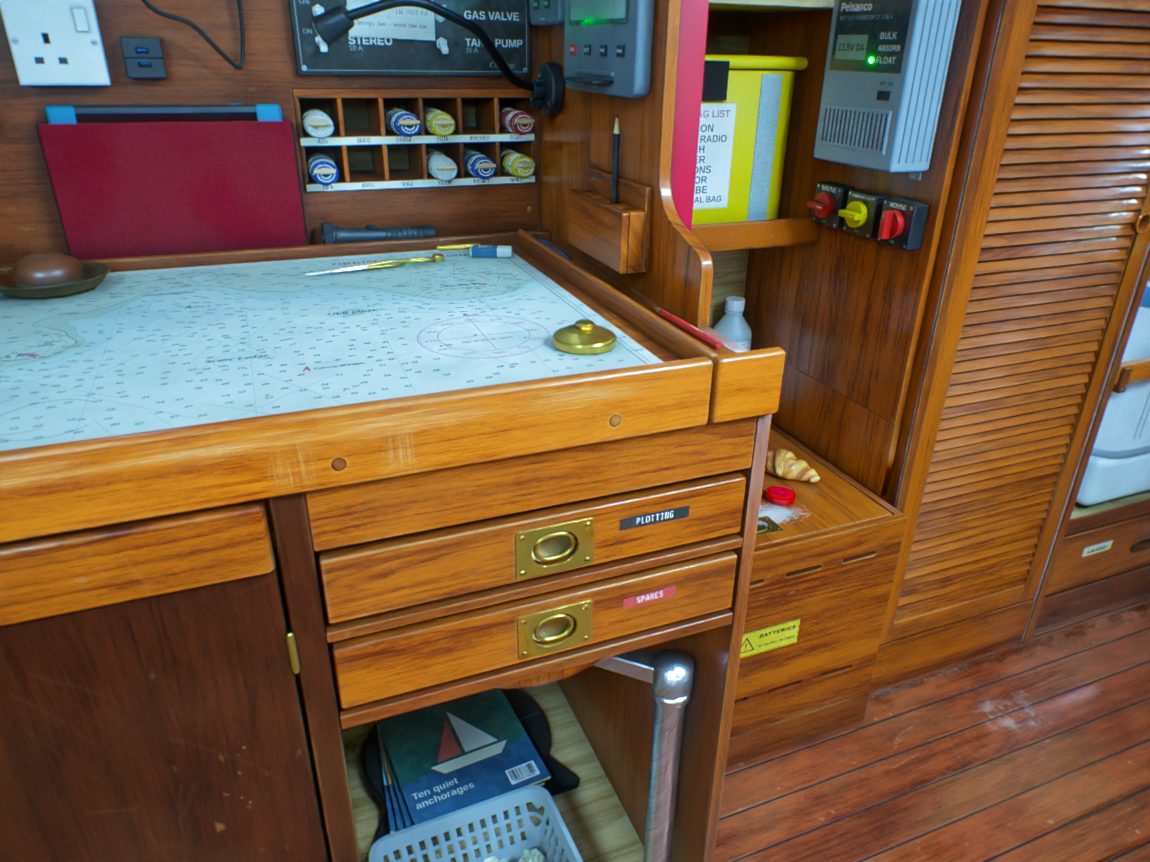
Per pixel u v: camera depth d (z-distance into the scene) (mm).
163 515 543
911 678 1666
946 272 1234
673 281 830
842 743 1506
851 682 1499
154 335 747
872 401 1406
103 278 877
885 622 1551
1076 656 1737
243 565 580
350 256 1036
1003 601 1681
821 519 1351
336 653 651
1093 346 1458
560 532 689
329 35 862
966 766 1463
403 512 622
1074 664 1714
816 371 1539
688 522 740
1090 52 1176
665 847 997
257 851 704
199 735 633
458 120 1086
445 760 1249
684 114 847
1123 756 1491
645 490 720
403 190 1096
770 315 1651
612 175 881
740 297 1667
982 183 1194
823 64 1394
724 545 771
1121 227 1360
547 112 1042
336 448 567
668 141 815
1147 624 1840
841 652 1449
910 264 1277
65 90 911
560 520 683
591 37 879
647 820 991
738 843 1312
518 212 1171
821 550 1314
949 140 1172
